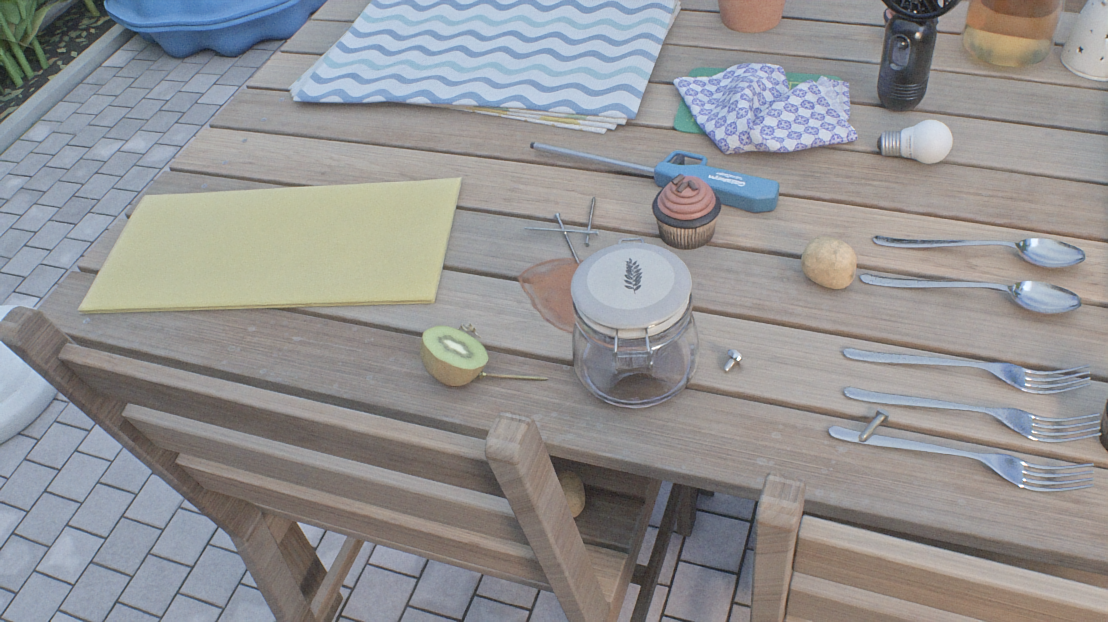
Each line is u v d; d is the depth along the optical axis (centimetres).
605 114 102.6
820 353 77.9
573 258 89.4
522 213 95.0
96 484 173.0
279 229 97.4
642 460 72.8
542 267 89.1
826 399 74.6
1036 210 86.5
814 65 107.2
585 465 108.1
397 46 119.8
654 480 107.2
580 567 79.6
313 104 114.3
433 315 86.4
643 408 76.2
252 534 108.1
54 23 311.8
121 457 176.2
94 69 287.5
